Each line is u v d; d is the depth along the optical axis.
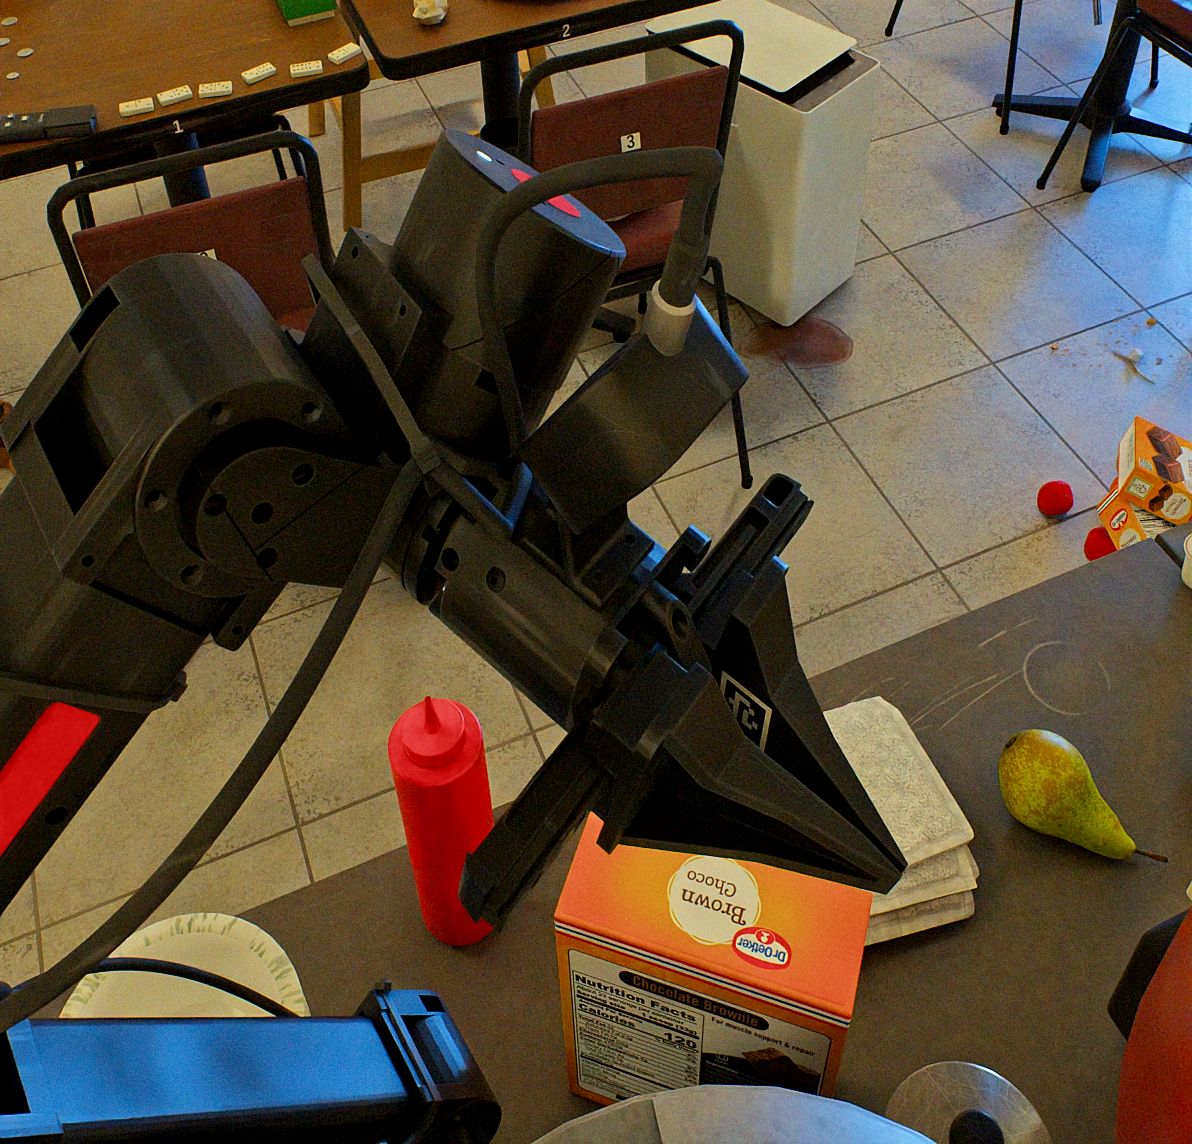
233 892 1.883
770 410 2.540
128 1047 0.480
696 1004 0.625
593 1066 0.712
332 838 1.938
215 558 0.317
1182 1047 0.534
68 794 0.347
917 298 2.763
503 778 1.999
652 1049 0.673
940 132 3.199
